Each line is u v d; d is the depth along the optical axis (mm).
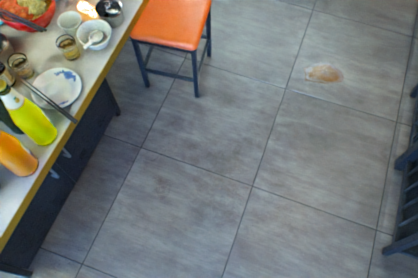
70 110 1187
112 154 1937
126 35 1342
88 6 1322
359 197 1853
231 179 1885
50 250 1735
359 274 1703
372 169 1915
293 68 2173
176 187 1865
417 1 2393
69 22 1314
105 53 1281
